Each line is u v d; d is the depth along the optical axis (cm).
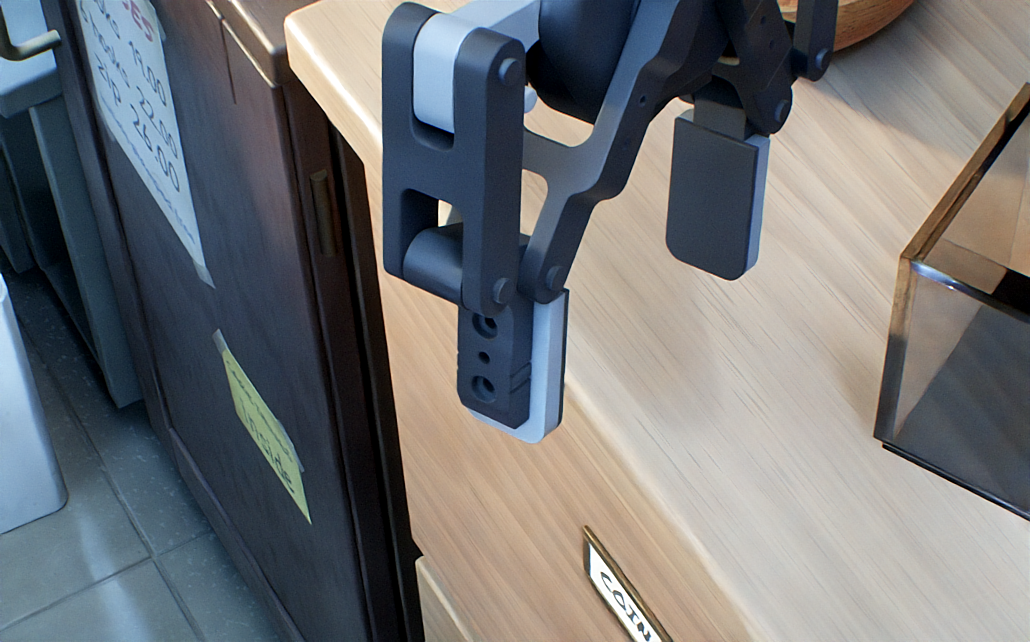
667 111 66.9
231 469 143.2
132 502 168.4
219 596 162.8
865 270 62.7
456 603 91.8
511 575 79.8
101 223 144.9
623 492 60.4
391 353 81.4
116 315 158.6
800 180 64.9
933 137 65.7
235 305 118.5
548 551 74.1
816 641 55.4
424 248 42.4
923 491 57.9
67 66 131.1
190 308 131.3
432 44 39.3
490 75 38.8
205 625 161.3
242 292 115.3
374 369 106.3
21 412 157.4
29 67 138.6
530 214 64.7
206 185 111.9
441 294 42.4
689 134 50.3
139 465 170.4
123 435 172.3
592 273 63.1
